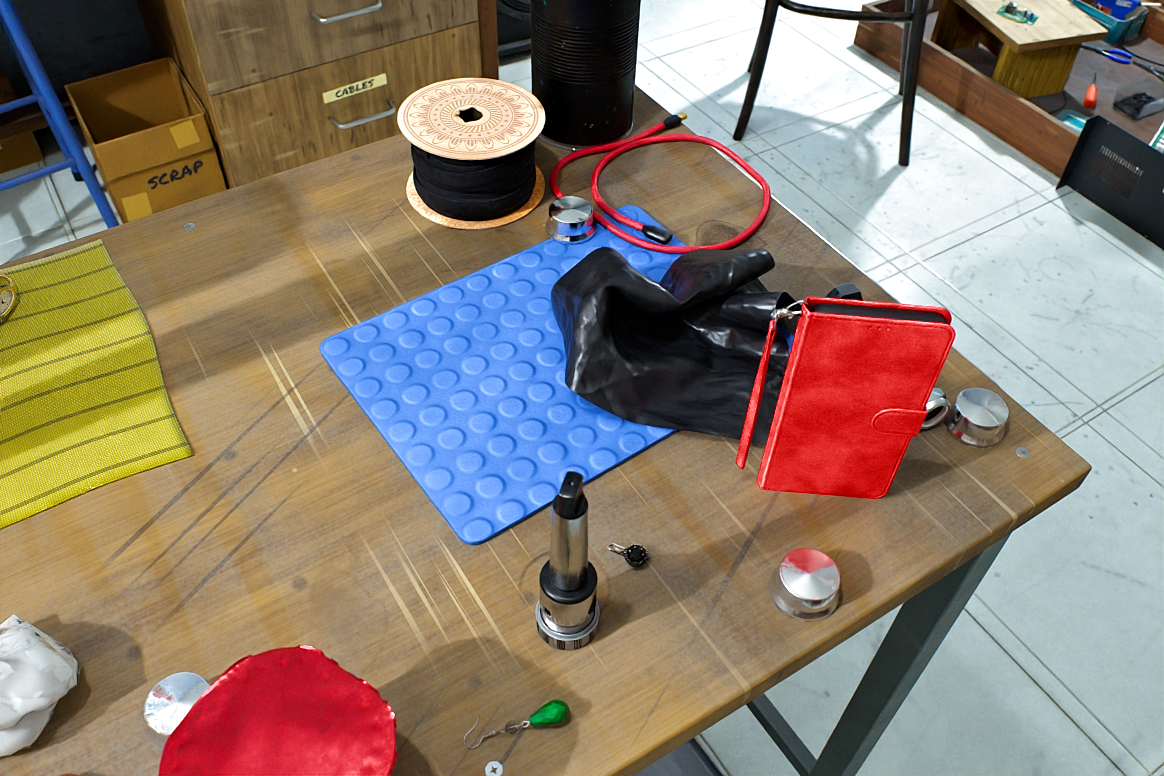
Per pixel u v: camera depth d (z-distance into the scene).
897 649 0.908
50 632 0.588
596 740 0.552
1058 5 2.456
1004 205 2.272
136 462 0.674
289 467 0.676
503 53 2.602
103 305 0.778
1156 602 1.571
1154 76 2.622
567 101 0.896
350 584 0.616
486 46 2.219
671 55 2.690
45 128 2.406
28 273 0.802
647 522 0.652
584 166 0.918
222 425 0.700
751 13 2.865
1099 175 2.244
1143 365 1.932
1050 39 2.335
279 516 0.649
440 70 2.188
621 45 0.864
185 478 0.668
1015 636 1.529
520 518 0.647
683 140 0.946
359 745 0.476
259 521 0.646
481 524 0.644
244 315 0.776
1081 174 2.285
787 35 2.782
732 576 0.626
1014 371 1.913
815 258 0.836
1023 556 1.627
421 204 0.872
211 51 1.874
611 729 0.557
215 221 0.853
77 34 2.396
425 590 0.615
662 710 0.565
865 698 0.995
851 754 1.069
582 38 0.847
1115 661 1.500
